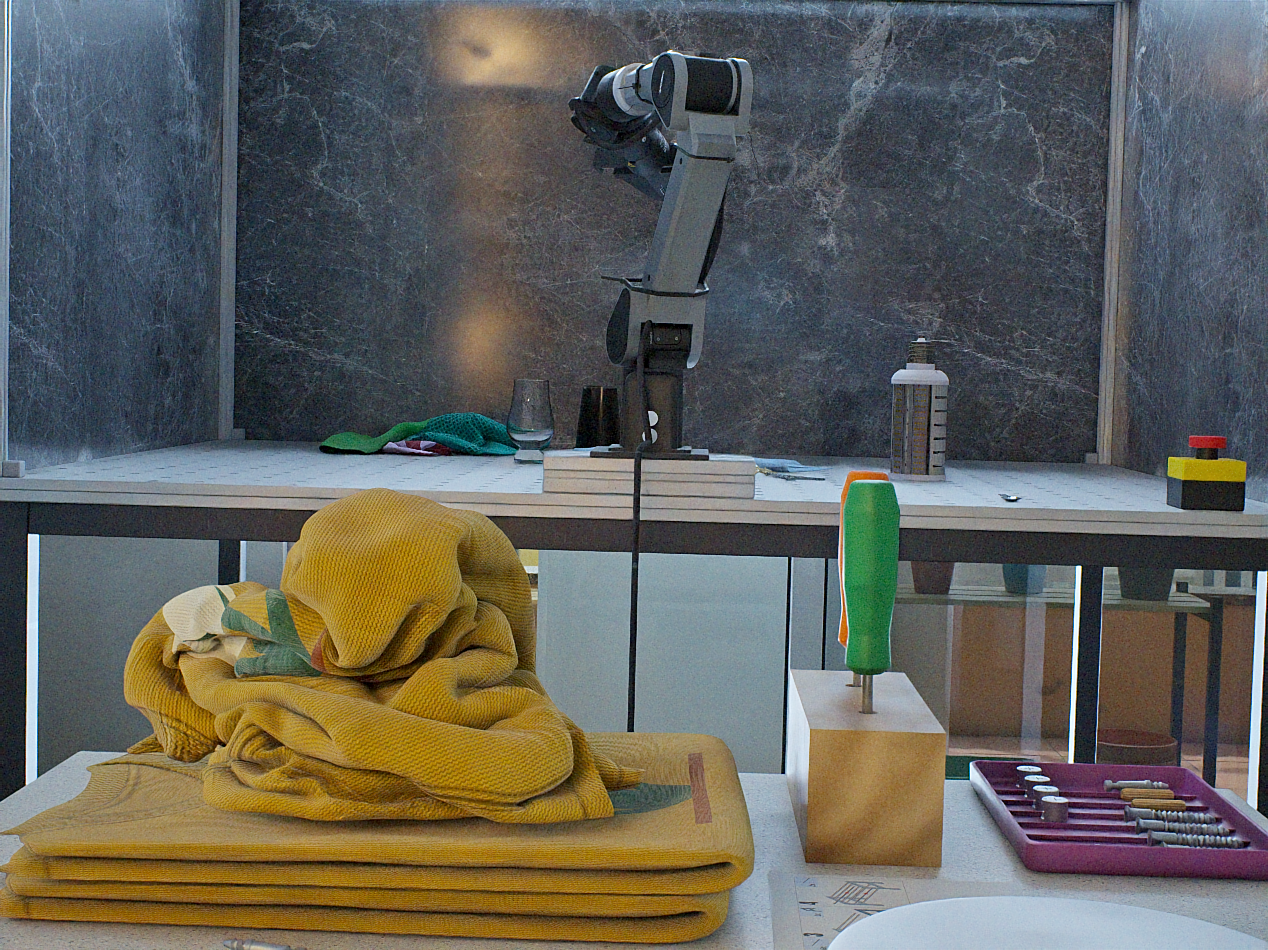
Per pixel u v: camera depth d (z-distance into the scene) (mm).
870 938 233
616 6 3024
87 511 2068
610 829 892
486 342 3061
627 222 3042
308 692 875
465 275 3057
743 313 3044
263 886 839
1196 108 2551
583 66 3031
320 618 911
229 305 3053
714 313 3045
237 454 2642
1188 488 2049
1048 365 3031
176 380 2811
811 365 3044
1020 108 3010
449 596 885
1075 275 3021
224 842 830
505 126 3041
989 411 3038
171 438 2793
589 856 831
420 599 879
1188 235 2574
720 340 3047
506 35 3033
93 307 2417
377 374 3071
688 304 2063
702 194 1984
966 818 1086
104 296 2460
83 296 2377
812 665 3261
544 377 3061
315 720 866
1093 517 2018
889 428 3045
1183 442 2569
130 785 988
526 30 3031
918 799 976
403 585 876
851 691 1091
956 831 1055
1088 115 3007
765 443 3054
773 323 3043
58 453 2300
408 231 3056
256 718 880
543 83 3035
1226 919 897
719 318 3046
